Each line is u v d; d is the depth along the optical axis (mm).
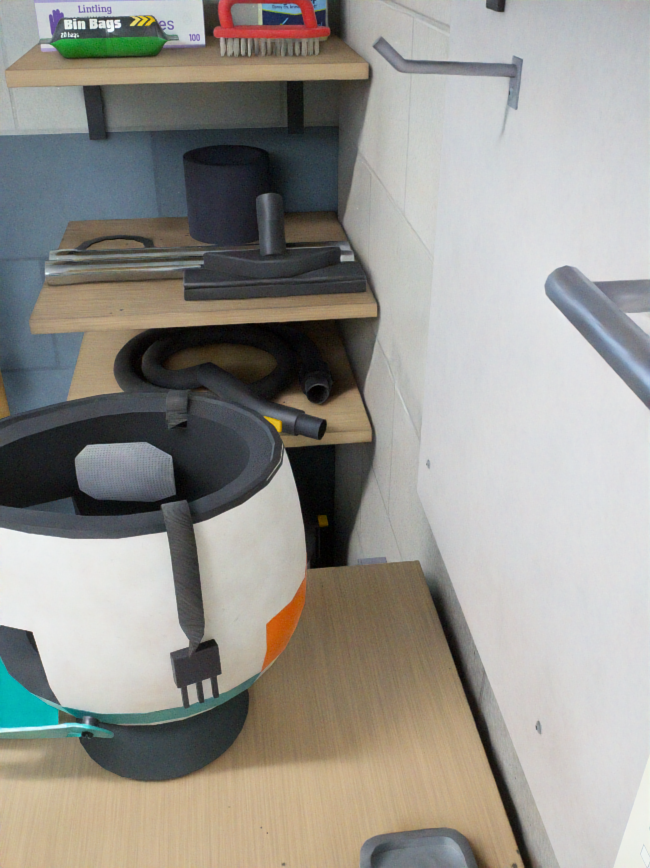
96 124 1440
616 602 440
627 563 425
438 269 753
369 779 740
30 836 692
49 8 1215
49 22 1224
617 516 433
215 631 621
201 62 1147
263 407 1245
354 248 1421
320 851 683
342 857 679
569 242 469
